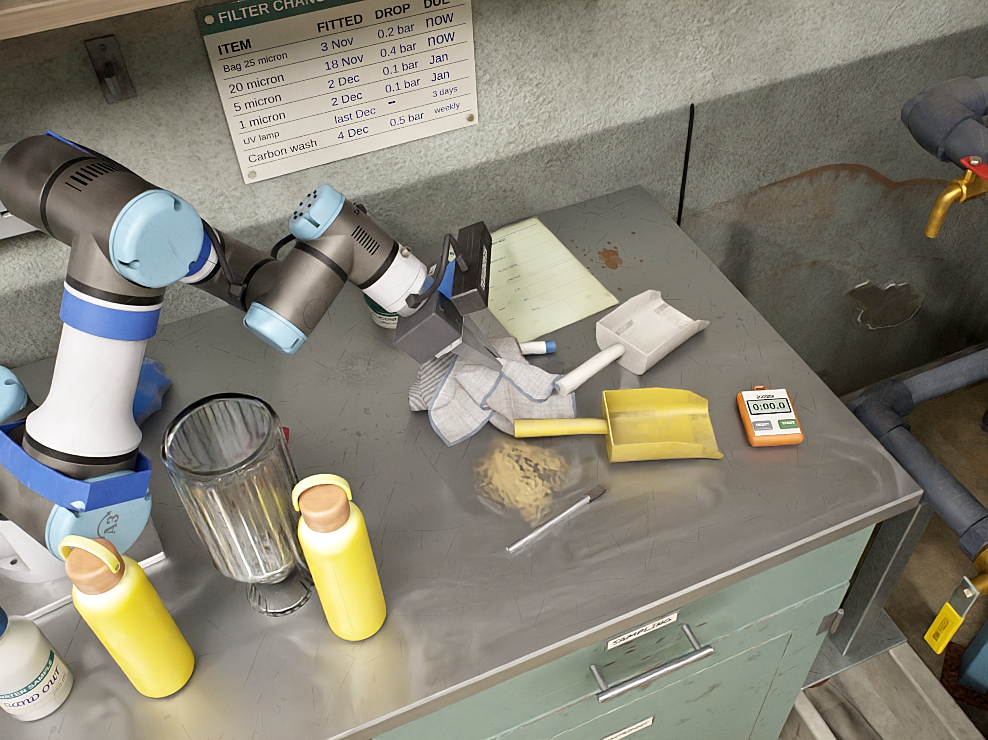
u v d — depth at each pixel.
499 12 1.081
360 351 1.125
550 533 0.934
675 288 1.181
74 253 0.705
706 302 1.161
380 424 1.043
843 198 1.569
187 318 1.179
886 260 1.747
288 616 0.881
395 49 1.056
